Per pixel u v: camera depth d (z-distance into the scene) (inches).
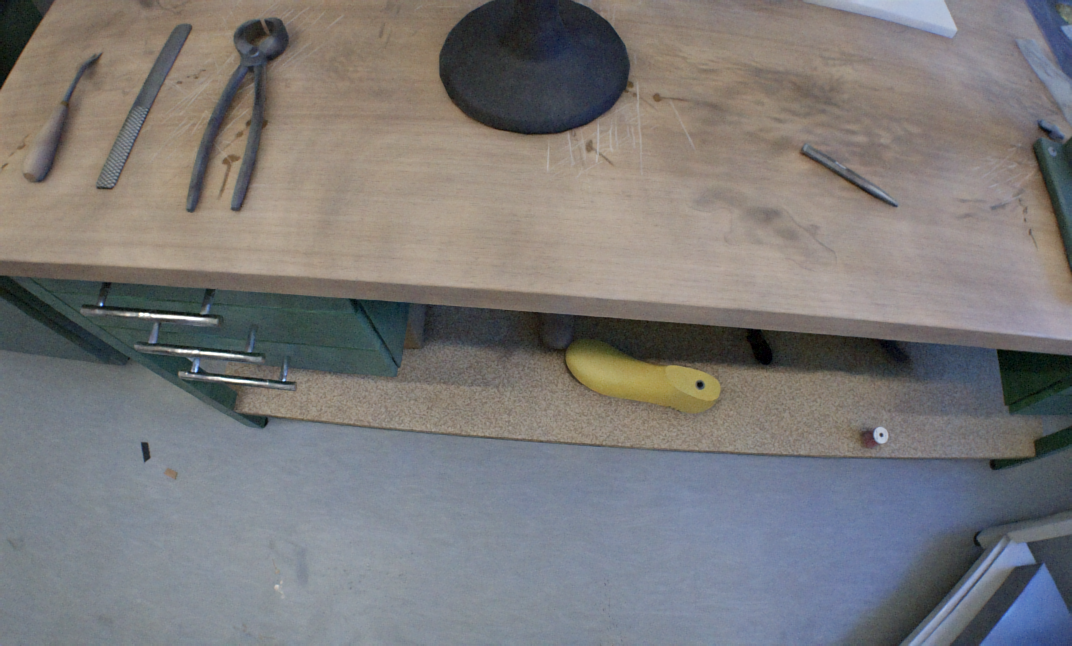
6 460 49.81
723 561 48.90
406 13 22.62
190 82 21.41
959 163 20.80
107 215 19.25
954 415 46.27
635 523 50.01
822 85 21.81
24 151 20.40
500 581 48.17
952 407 46.52
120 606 45.81
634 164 20.15
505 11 21.61
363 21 22.47
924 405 46.57
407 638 46.32
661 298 18.43
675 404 44.73
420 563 48.53
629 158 20.23
